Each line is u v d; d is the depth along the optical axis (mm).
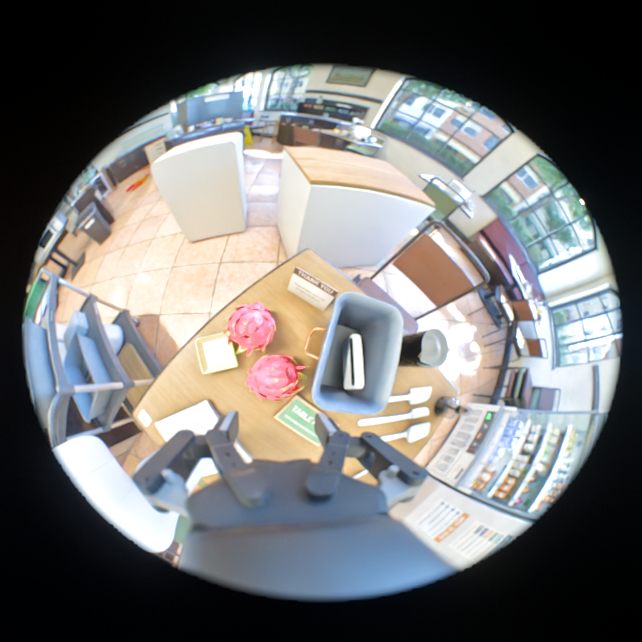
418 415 399
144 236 917
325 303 380
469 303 1671
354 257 1163
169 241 989
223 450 60
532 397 856
